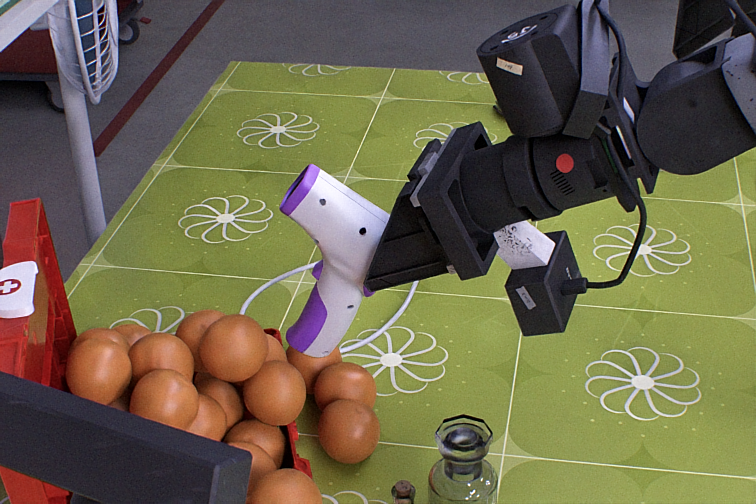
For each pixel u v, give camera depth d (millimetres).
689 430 954
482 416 976
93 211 1768
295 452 872
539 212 769
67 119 1688
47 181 3126
